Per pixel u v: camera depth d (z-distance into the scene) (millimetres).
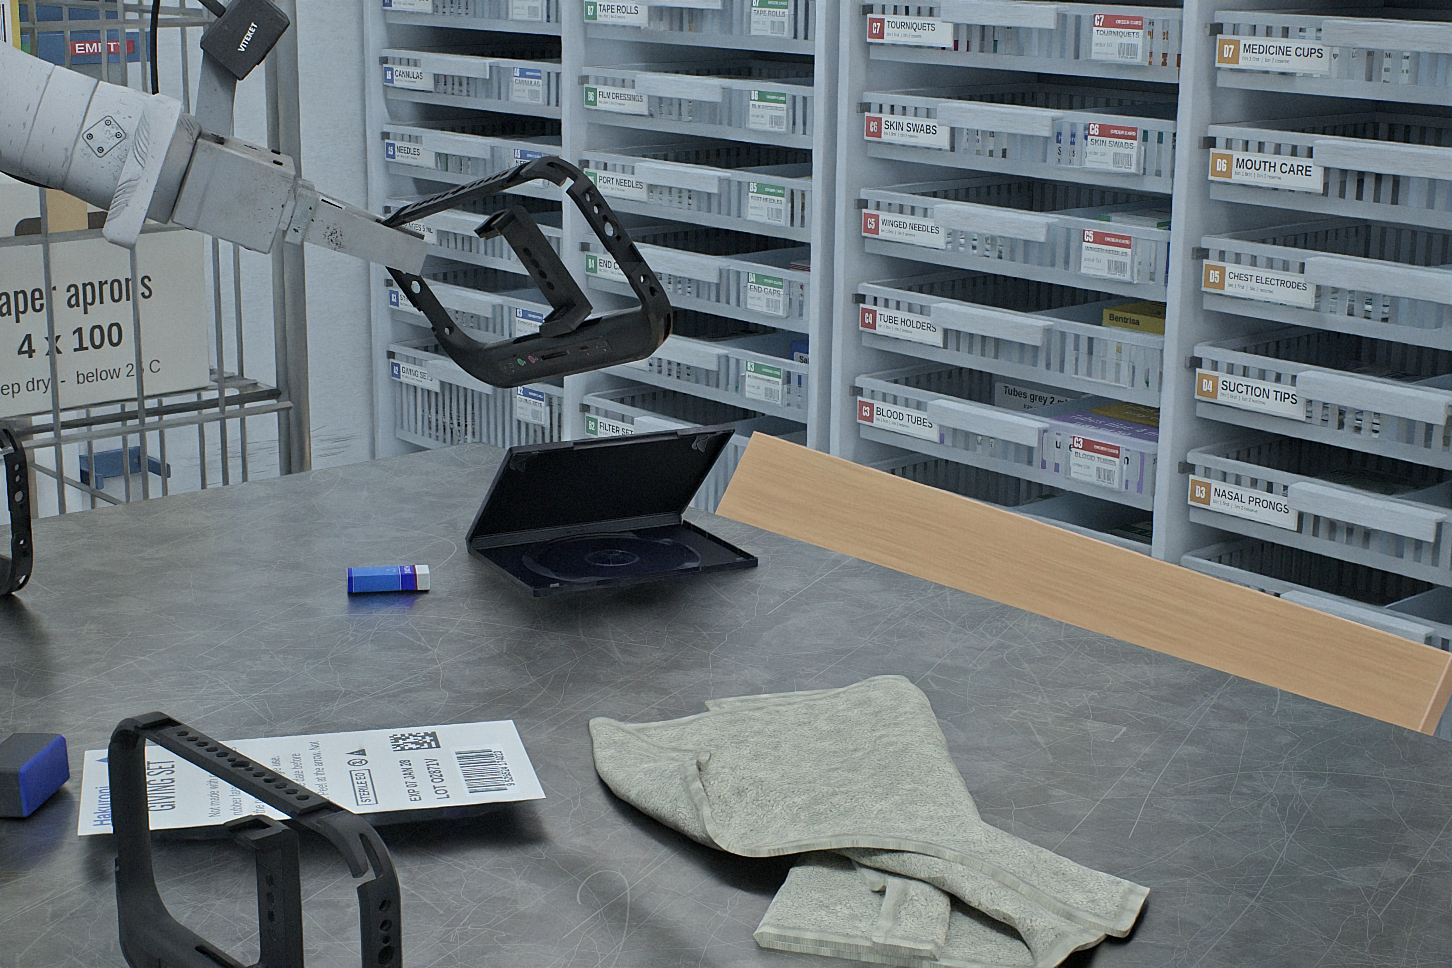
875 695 1390
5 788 1215
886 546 2893
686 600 1636
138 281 2128
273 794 928
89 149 1288
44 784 1239
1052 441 3307
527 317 4177
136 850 1049
